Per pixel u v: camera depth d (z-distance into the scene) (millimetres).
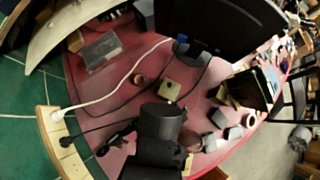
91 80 420
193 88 375
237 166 892
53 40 201
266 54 310
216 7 156
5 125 77
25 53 208
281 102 804
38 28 239
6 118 87
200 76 388
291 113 850
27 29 215
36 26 249
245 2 109
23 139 118
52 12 236
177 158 207
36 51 206
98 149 360
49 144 183
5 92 103
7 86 114
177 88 335
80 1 212
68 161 203
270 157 780
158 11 257
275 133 874
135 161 118
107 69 423
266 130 930
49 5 210
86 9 211
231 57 292
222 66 389
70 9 225
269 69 360
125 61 424
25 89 187
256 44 181
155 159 114
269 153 811
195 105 369
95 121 384
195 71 394
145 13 358
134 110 382
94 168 308
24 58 199
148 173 88
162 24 305
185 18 229
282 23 73
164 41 424
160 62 411
